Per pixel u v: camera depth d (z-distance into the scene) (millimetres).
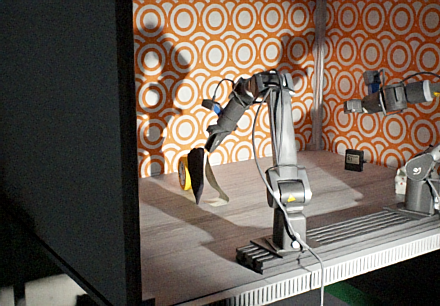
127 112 1199
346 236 1627
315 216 1864
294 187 1518
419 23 2185
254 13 2398
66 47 1360
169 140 2305
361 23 2403
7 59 1736
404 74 2266
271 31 2457
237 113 1879
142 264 1534
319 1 2532
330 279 1539
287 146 1539
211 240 1683
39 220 1685
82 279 1485
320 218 1847
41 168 1613
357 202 1989
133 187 1231
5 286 2339
